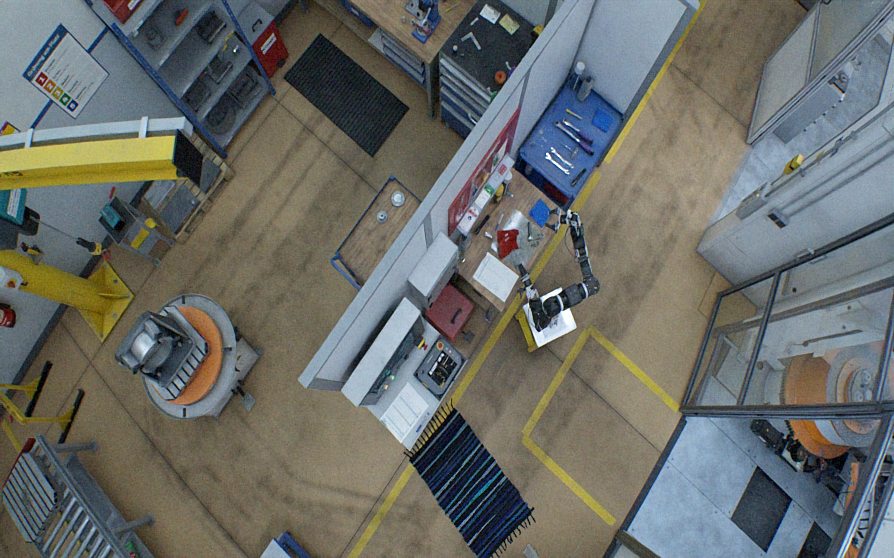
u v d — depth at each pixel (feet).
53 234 12.475
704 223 14.573
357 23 15.176
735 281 13.987
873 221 8.697
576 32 10.220
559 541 12.933
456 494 13.198
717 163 14.947
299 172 15.077
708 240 13.750
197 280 14.469
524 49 12.092
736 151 15.022
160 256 14.635
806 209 9.977
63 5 9.374
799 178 9.757
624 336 13.961
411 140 15.222
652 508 13.021
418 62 13.049
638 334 13.965
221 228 14.771
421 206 7.871
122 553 10.999
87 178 5.852
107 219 12.405
